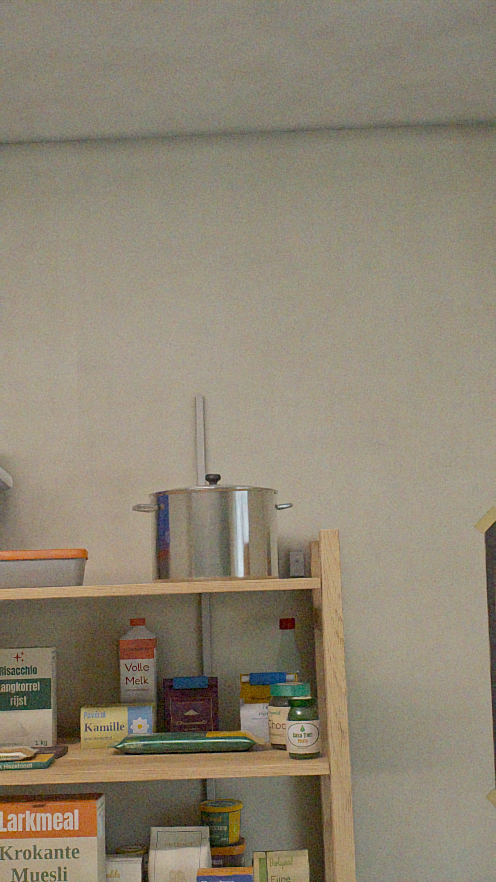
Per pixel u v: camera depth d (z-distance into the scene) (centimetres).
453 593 209.5
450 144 224.5
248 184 223.9
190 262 221.5
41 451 215.7
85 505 213.8
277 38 187.3
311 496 213.2
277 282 220.4
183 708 197.7
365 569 210.6
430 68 200.2
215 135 225.8
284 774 163.3
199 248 221.9
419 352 217.4
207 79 201.3
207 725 197.4
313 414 215.8
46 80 199.5
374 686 207.0
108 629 209.7
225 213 223.0
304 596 210.0
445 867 201.4
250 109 214.5
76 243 222.6
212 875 162.7
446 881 201.0
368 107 215.5
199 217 223.0
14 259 222.3
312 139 225.3
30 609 210.7
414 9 179.5
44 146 226.2
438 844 202.1
